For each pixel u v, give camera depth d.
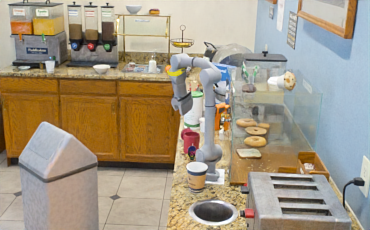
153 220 3.364
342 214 1.321
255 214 1.367
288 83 1.789
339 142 1.716
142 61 4.432
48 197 2.646
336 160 1.745
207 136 1.941
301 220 1.297
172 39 4.137
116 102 3.945
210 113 1.911
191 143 2.235
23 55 4.159
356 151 1.536
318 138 2.005
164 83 3.872
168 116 3.965
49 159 2.642
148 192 3.779
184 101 2.177
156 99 3.921
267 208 1.342
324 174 1.618
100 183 3.918
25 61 4.093
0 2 4.353
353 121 1.573
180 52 4.416
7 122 4.040
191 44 4.127
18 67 3.967
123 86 3.894
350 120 1.604
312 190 1.502
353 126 1.572
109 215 3.420
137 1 4.292
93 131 4.031
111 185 3.886
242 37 4.349
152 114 3.959
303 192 1.445
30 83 3.922
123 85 3.891
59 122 4.026
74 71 3.976
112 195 3.717
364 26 1.503
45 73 3.876
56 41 4.106
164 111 3.946
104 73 3.929
